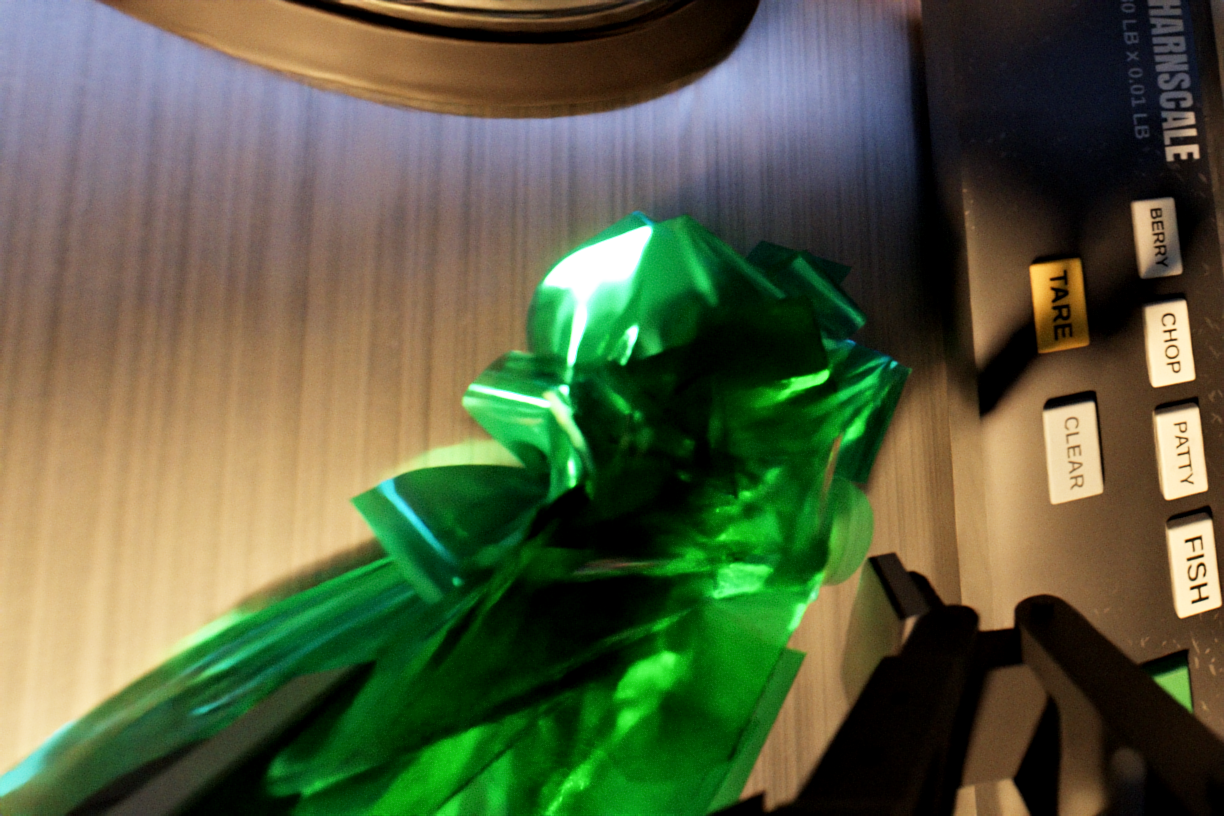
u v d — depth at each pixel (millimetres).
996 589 144
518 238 106
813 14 161
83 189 73
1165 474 153
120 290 74
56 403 70
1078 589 148
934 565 167
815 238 152
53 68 73
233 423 80
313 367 86
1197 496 158
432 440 94
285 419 83
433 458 94
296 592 82
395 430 91
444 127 100
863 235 164
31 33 72
